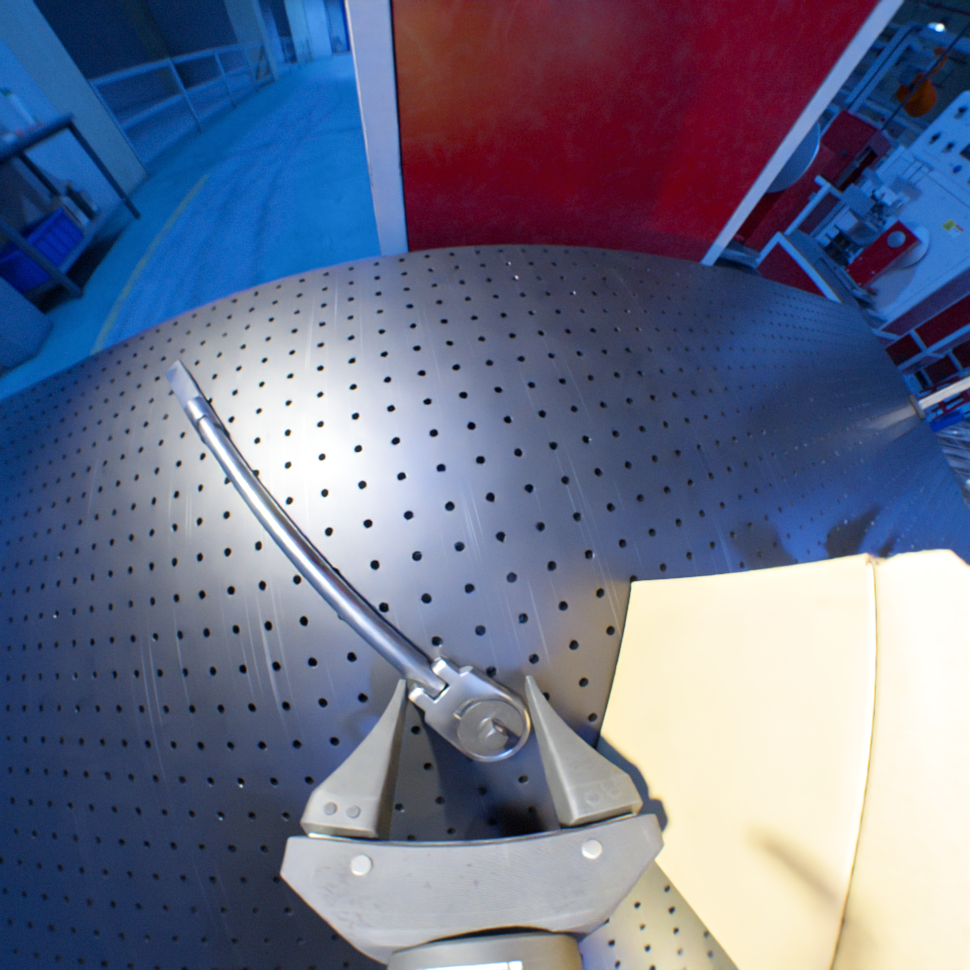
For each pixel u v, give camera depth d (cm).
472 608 16.9
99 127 106.4
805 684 5.6
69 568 13.0
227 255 122.3
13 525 12.6
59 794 7.4
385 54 15.4
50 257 83.6
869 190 72.9
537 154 29.2
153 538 15.3
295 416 19.5
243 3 249.6
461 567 17.6
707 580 11.7
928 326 117.9
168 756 10.7
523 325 24.2
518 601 17.3
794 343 31.2
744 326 29.8
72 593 12.5
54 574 12.6
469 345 22.9
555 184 33.9
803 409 26.6
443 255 26.7
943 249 55.6
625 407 22.6
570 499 19.7
